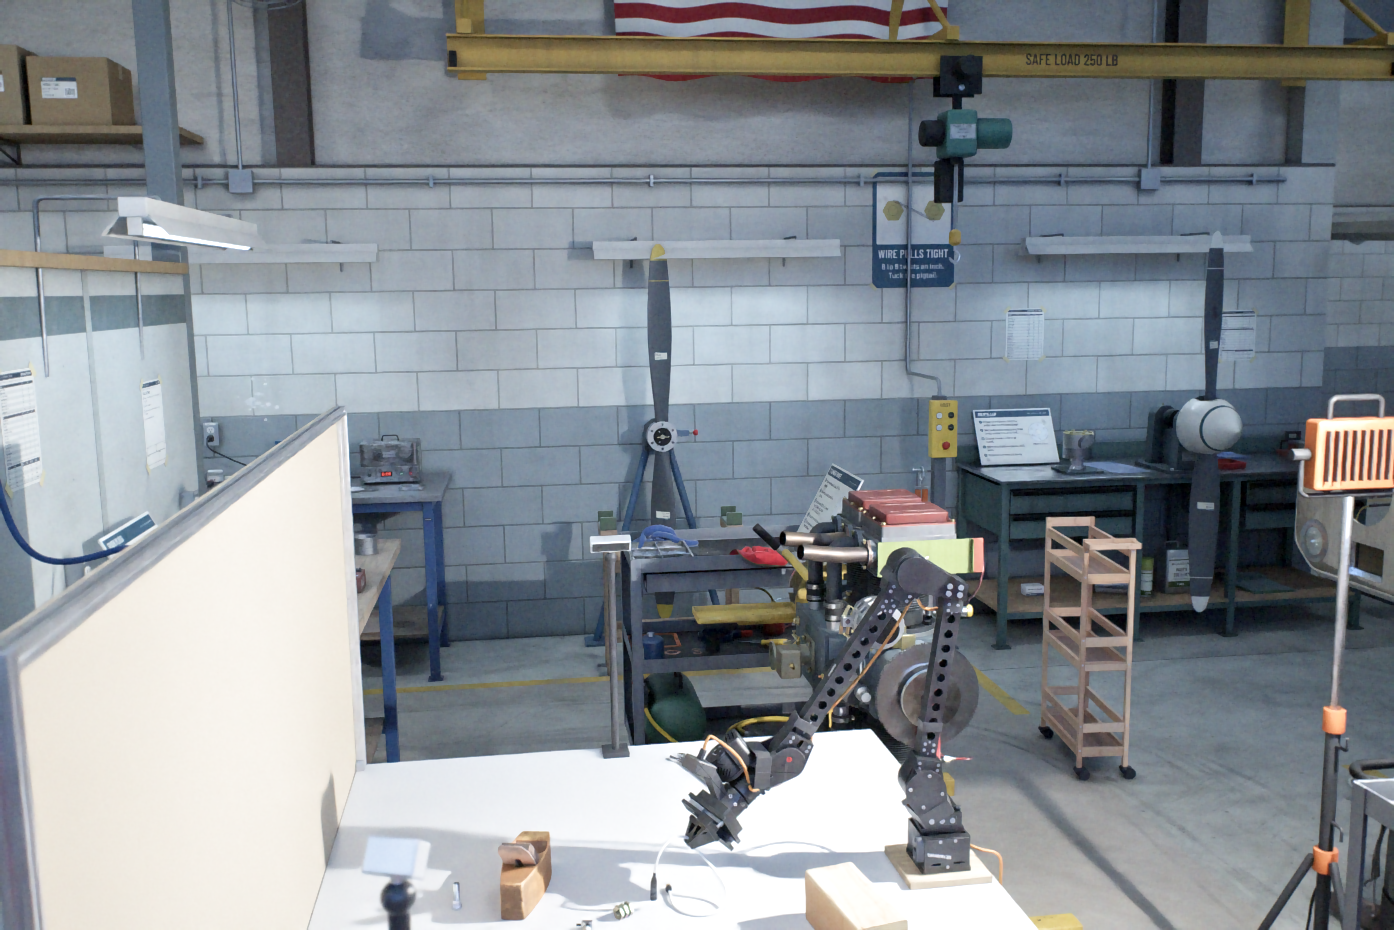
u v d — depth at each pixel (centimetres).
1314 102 677.4
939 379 615.9
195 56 609.9
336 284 620.4
